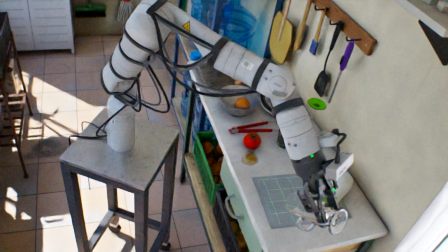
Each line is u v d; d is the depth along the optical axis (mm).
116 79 1125
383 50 1274
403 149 1227
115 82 1148
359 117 1429
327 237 1252
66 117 2751
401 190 1249
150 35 831
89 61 3315
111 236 2098
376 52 1308
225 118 1635
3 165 2343
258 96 1657
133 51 919
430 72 1095
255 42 2260
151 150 1439
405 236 1251
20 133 2266
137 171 1353
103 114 1549
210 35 845
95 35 3652
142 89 3122
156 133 1511
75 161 1345
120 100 1279
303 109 848
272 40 1921
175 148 1569
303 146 844
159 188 2398
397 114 1241
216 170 2085
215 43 838
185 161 2377
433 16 850
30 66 3145
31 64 3167
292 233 1246
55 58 3279
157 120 2867
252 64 826
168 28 864
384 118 1301
